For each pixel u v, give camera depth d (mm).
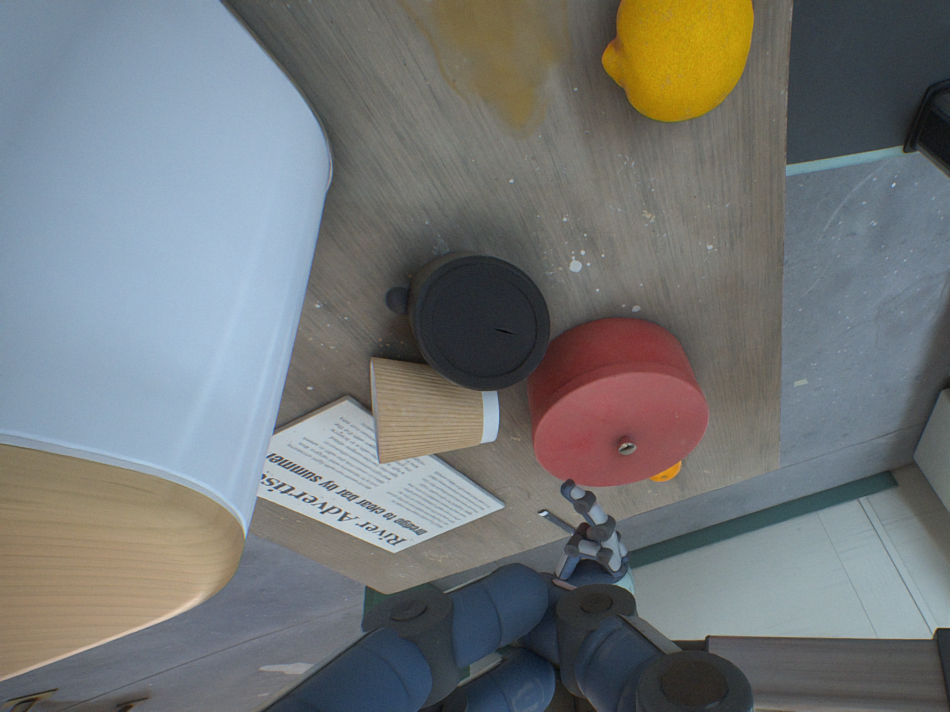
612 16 339
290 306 255
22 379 155
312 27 321
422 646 91
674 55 304
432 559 855
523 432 650
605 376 483
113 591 178
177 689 2762
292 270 263
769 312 586
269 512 656
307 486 621
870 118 923
